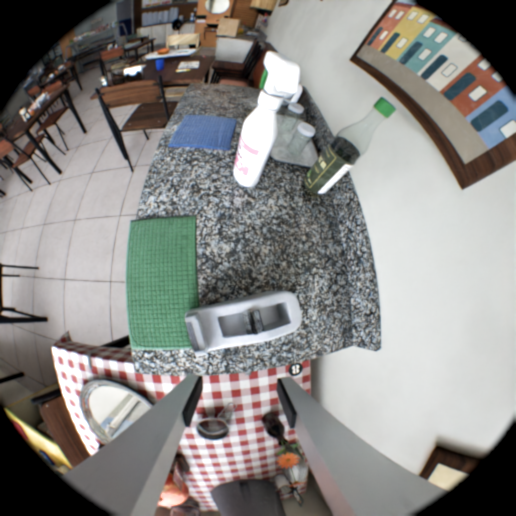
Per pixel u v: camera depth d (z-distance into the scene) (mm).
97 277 885
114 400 246
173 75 587
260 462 292
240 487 219
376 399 242
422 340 185
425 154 167
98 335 791
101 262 917
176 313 254
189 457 249
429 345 170
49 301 673
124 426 226
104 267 918
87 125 1041
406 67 106
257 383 372
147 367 217
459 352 116
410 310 219
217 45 943
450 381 112
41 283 664
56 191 835
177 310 256
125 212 1046
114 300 896
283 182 376
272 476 275
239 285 296
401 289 243
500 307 69
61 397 183
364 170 312
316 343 307
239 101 430
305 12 250
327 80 345
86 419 173
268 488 227
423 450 83
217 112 390
